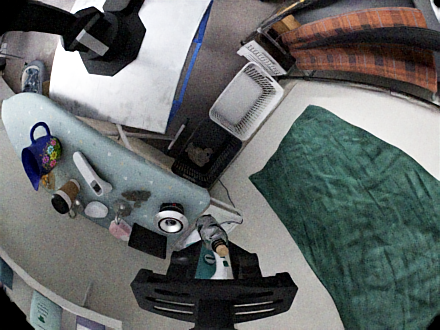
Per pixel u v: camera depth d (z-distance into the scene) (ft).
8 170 0.538
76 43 0.481
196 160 4.054
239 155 3.720
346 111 1.801
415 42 0.246
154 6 0.801
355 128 1.300
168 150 3.951
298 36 1.555
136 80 1.101
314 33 1.281
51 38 1.374
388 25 0.426
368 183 1.044
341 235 0.984
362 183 1.087
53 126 0.794
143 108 1.232
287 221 1.508
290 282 0.362
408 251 0.458
